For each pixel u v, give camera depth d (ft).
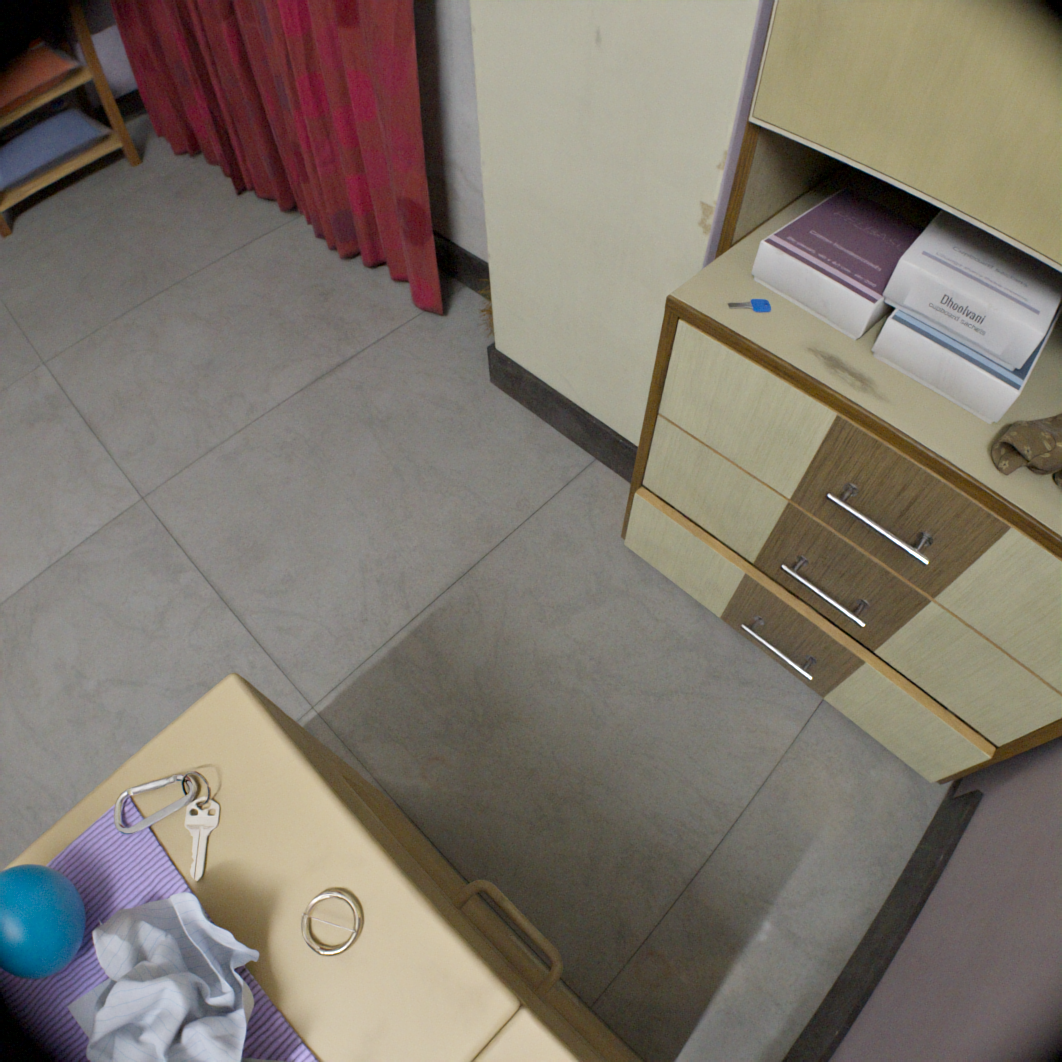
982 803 2.695
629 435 3.795
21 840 2.830
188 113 5.686
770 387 2.290
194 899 1.110
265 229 5.545
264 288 5.079
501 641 3.475
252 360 4.622
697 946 2.709
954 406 2.095
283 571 3.686
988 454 1.985
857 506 2.350
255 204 5.781
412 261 4.474
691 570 3.379
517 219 3.264
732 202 2.417
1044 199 1.594
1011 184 1.635
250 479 4.038
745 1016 2.554
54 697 3.238
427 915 1.207
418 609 3.571
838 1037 2.245
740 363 2.318
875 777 3.105
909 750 2.980
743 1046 2.490
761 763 3.146
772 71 1.909
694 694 3.333
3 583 3.601
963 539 2.086
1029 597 2.021
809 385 2.160
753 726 3.246
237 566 3.699
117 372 4.568
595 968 2.662
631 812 3.019
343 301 4.983
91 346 4.731
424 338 4.756
